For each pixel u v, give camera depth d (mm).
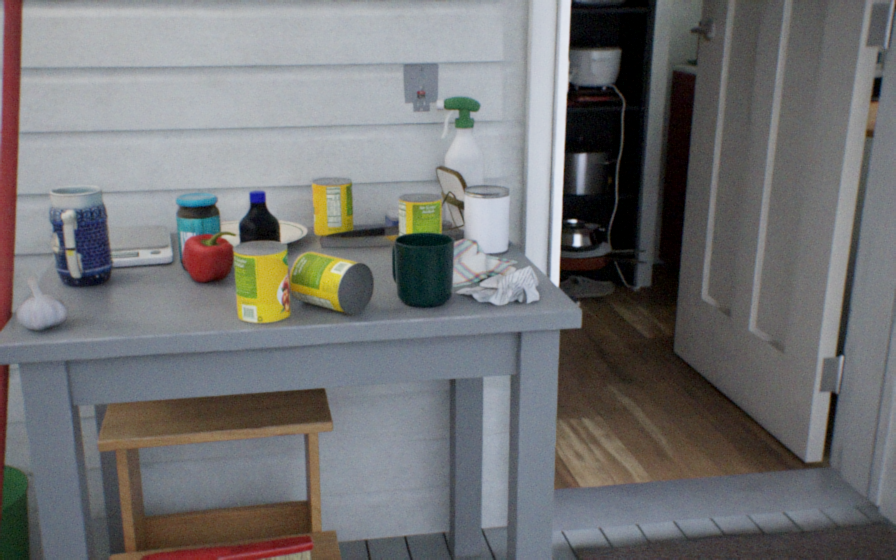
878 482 2308
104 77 1819
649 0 3686
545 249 2019
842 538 2168
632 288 3969
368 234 1831
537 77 1910
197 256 1536
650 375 3106
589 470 2501
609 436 2688
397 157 1948
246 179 1911
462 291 1512
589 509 2307
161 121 1854
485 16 1897
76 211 1512
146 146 1866
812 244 2428
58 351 1323
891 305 2224
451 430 2073
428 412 2126
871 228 2300
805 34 2436
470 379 2002
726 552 2115
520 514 1545
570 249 3939
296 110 1888
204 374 1413
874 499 2327
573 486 2422
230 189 1917
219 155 1892
